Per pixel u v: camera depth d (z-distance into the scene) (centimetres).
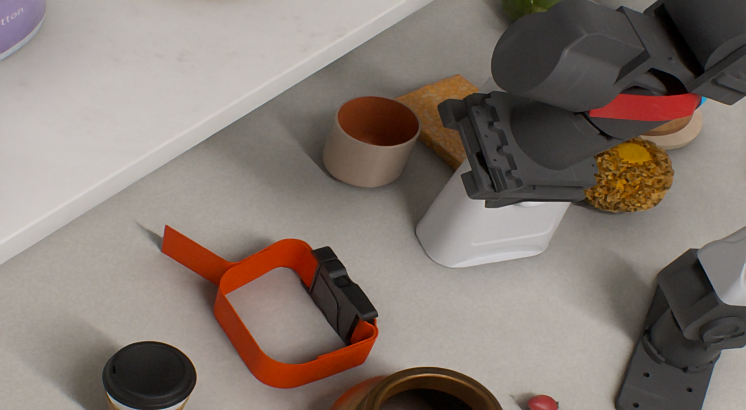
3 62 64.3
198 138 65.0
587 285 116.5
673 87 71.6
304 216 116.1
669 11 71.5
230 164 119.0
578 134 75.0
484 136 77.1
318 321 108.0
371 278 112.4
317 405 102.0
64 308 104.1
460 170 107.3
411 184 121.5
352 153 115.0
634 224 123.2
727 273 97.9
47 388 98.5
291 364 98.6
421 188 121.3
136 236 110.8
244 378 102.6
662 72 71.3
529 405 103.5
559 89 68.2
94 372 100.4
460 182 107.4
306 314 108.3
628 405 106.5
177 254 108.6
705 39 67.7
